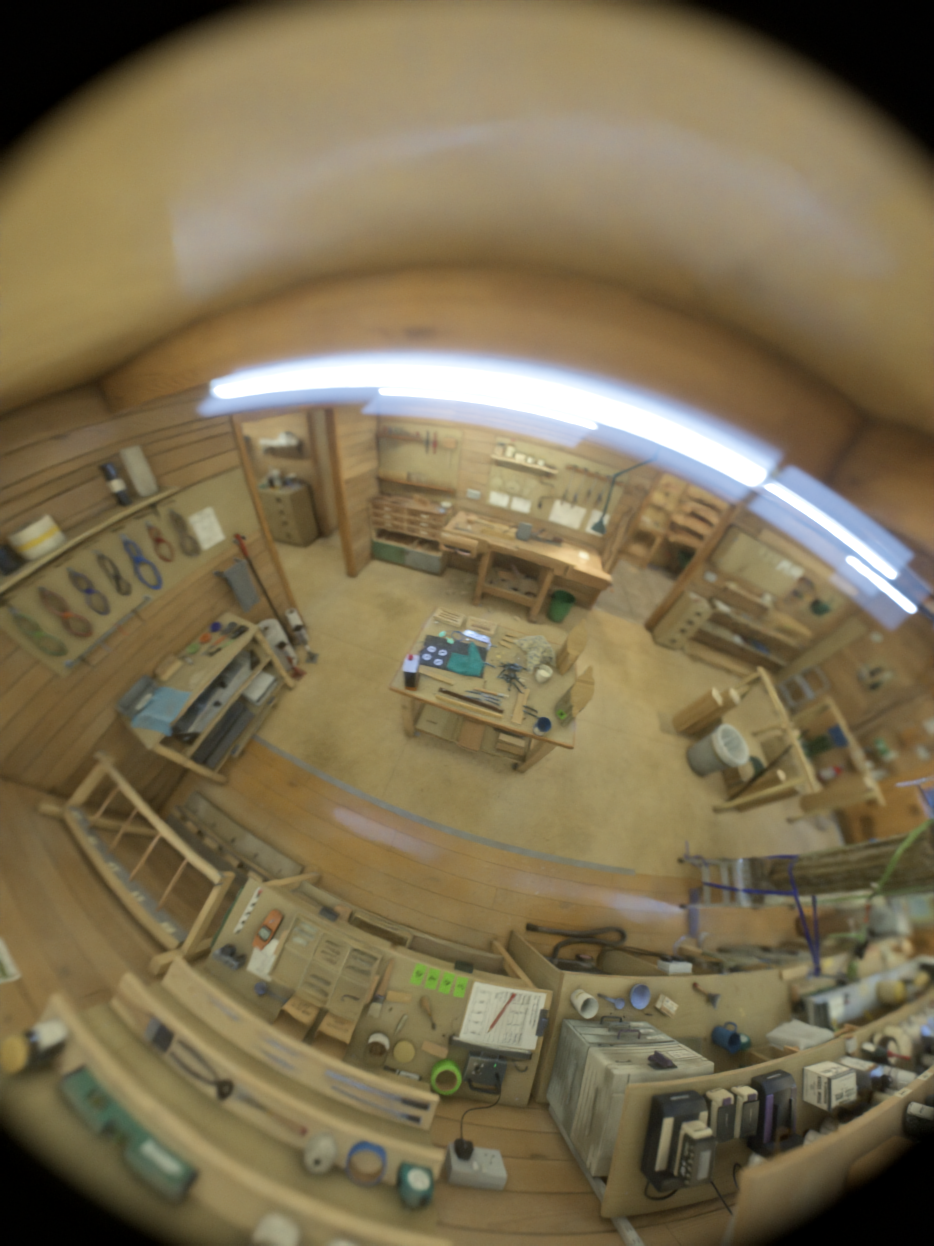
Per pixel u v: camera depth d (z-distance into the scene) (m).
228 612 1.631
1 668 0.390
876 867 0.427
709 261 0.106
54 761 0.601
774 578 2.226
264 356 0.411
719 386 0.272
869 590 1.685
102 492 0.666
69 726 0.686
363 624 2.790
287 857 1.287
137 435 0.713
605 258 0.168
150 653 1.124
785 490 0.834
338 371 0.430
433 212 0.130
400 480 2.950
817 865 0.695
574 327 0.293
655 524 4.291
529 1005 0.551
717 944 1.026
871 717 1.484
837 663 2.100
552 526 2.896
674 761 2.095
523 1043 0.455
